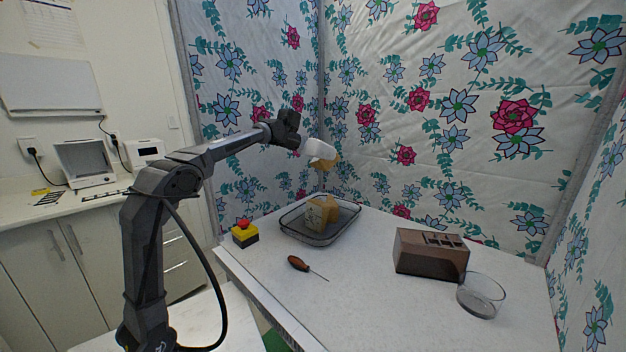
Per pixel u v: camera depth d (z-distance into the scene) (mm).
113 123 1402
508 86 547
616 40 425
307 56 871
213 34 596
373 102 813
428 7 622
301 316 454
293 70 833
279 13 734
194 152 362
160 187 304
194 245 275
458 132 647
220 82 638
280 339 1011
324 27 880
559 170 522
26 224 866
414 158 758
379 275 561
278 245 692
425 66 664
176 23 514
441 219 745
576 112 482
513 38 521
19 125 1133
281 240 718
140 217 299
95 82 1276
